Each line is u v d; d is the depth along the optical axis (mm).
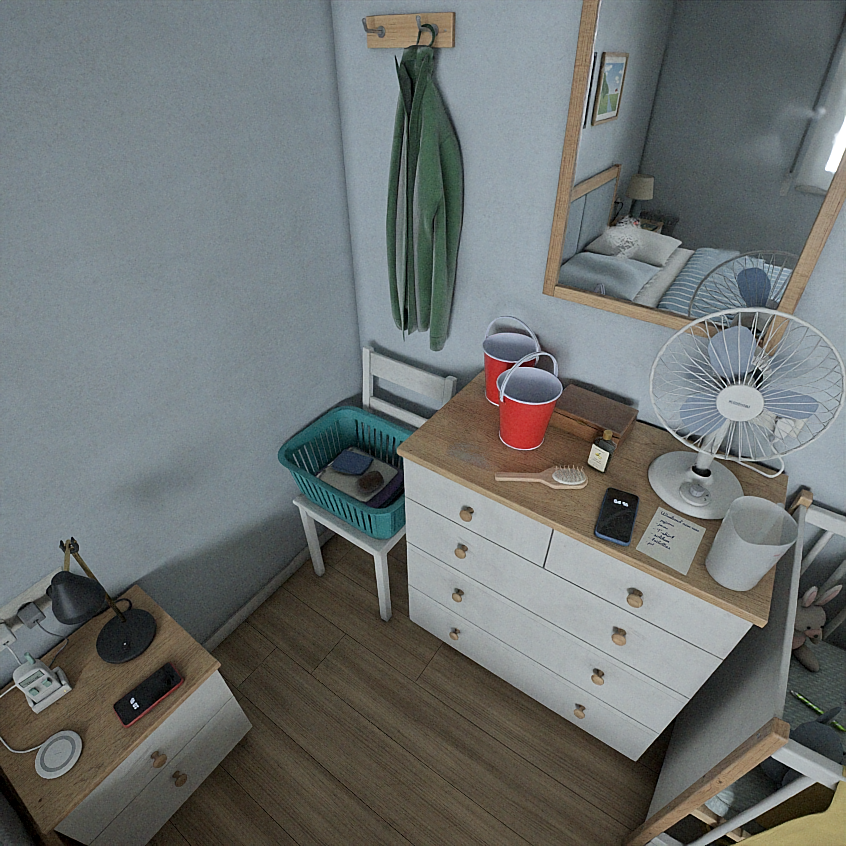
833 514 1130
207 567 1613
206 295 1258
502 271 1364
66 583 954
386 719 1588
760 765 1036
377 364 1756
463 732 1555
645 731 1287
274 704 1622
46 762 994
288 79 1218
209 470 1476
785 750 744
